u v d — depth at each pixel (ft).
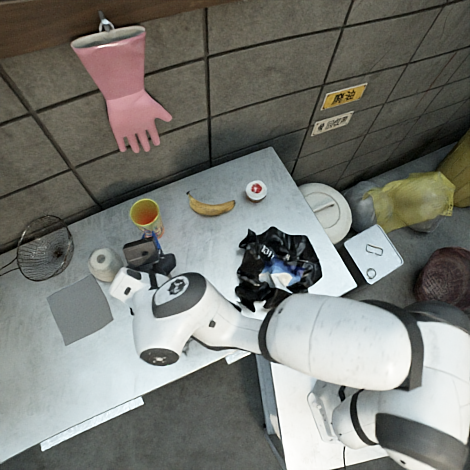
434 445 0.958
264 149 3.474
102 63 1.582
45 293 2.694
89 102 2.008
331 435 2.761
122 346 2.580
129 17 1.596
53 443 2.381
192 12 1.786
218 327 1.787
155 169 3.038
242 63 2.346
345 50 2.704
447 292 5.688
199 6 1.723
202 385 4.858
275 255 2.824
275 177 3.339
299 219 3.166
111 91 1.770
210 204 3.065
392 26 2.669
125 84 1.776
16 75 1.614
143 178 3.070
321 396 2.807
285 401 3.017
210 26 1.929
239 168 3.351
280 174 3.359
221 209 3.044
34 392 2.368
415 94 4.108
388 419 1.083
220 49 2.135
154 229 2.738
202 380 4.888
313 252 2.920
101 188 2.877
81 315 2.646
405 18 2.648
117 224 3.009
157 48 1.900
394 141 5.326
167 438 4.502
